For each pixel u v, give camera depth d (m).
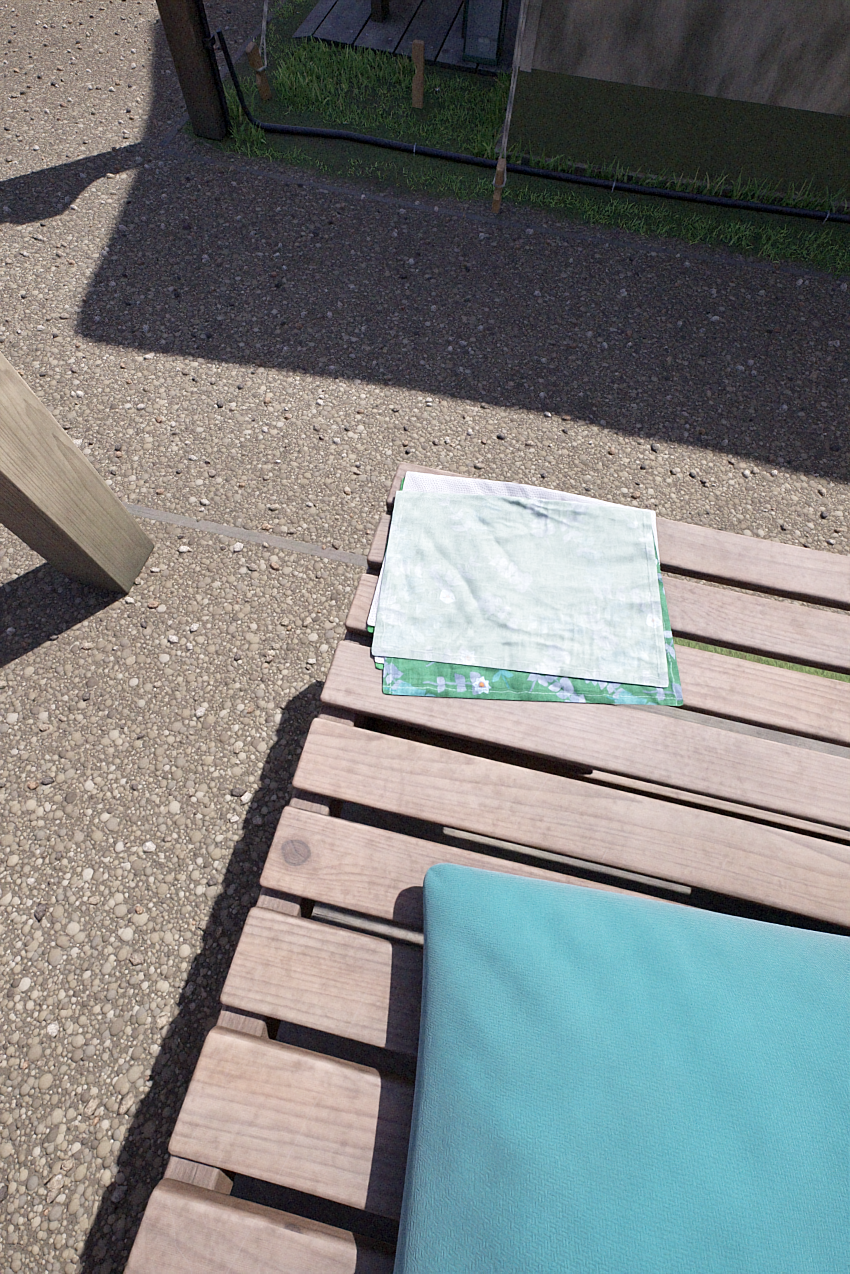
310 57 1.476
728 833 0.334
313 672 0.713
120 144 1.253
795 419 0.975
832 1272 0.182
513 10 1.662
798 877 0.325
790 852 0.331
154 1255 0.244
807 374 1.030
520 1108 0.212
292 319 1.030
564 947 0.246
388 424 0.920
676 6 1.072
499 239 1.182
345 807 0.635
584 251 1.177
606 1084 0.210
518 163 1.321
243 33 1.527
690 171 1.286
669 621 0.395
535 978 0.234
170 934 0.573
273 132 1.319
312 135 1.318
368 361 0.989
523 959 0.240
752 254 1.196
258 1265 0.244
